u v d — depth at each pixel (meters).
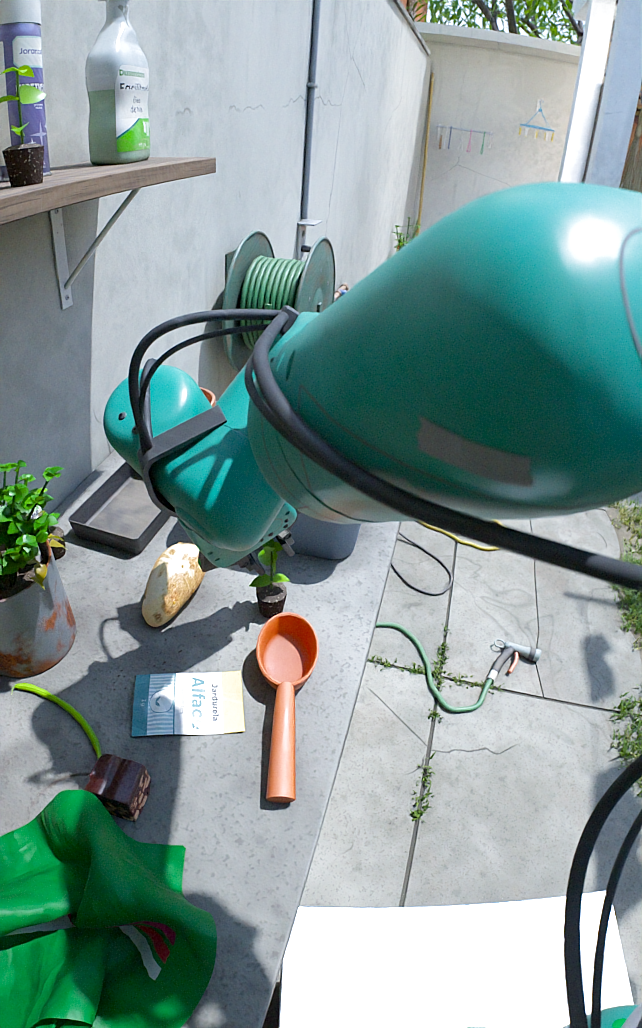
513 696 1.592
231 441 0.332
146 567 0.733
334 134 1.816
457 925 0.472
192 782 0.507
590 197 0.099
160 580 0.646
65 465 0.829
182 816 0.478
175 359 1.115
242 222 1.260
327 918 0.476
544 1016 0.395
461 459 0.118
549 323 0.092
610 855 1.197
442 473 0.129
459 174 4.695
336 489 0.181
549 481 0.110
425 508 0.138
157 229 0.910
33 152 0.398
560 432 0.100
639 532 2.265
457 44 3.952
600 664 1.695
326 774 0.525
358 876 1.167
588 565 0.120
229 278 1.150
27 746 0.514
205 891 0.425
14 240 0.595
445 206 4.919
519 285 0.093
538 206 0.097
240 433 0.334
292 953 0.447
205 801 0.493
